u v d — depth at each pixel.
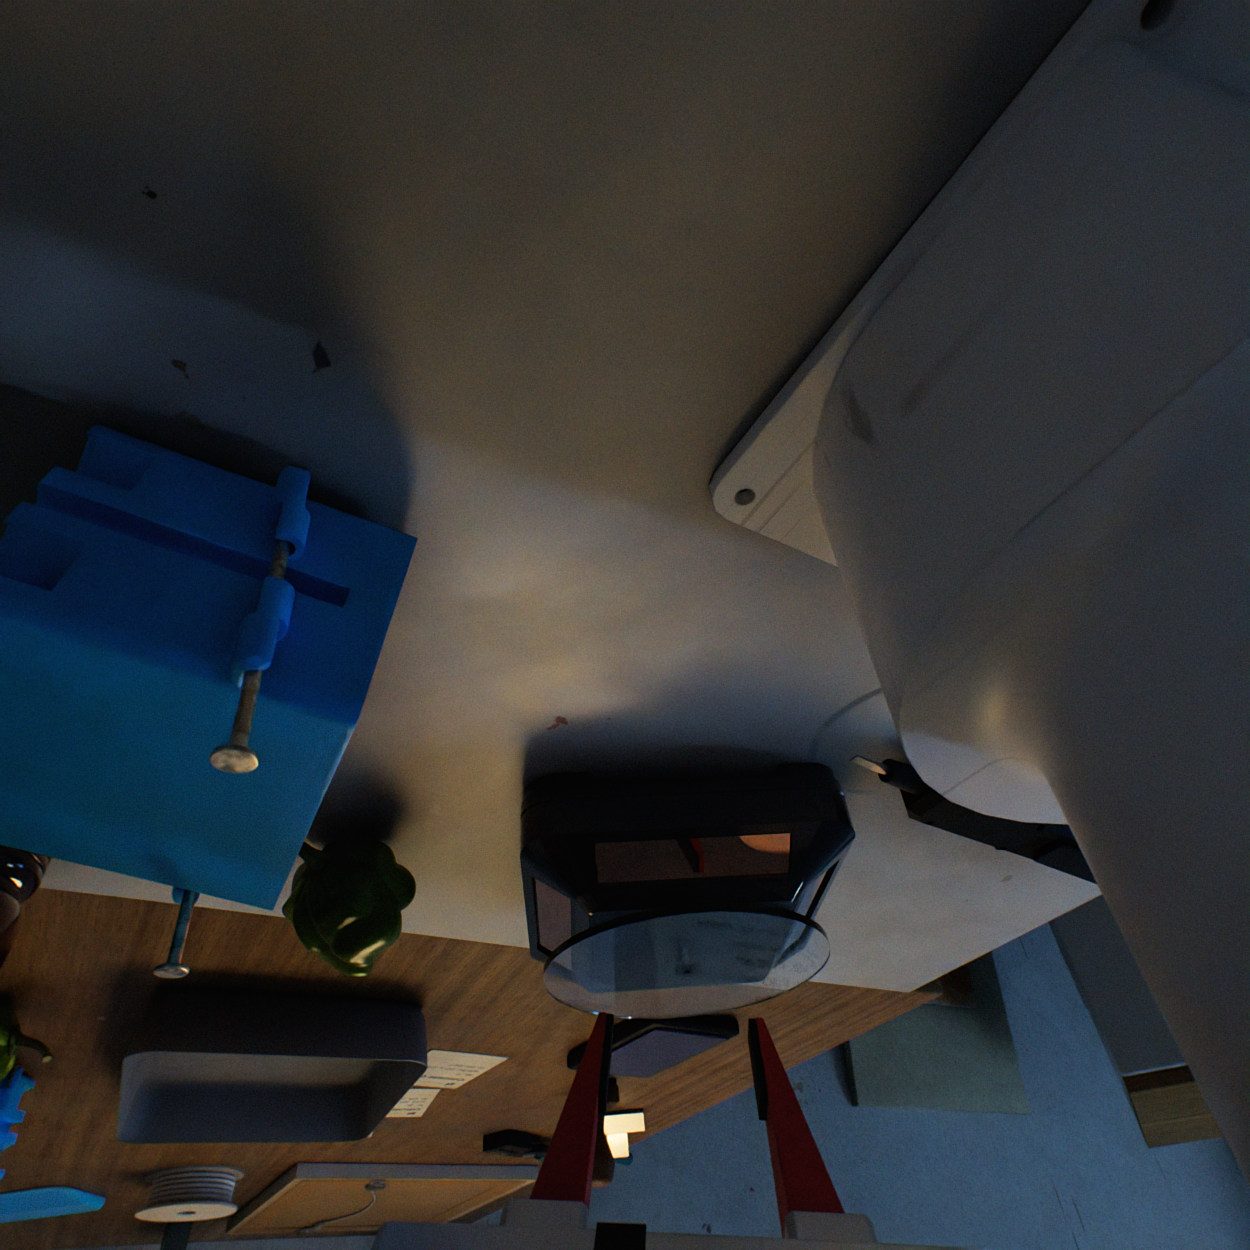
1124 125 0.127
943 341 0.148
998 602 0.132
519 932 0.393
